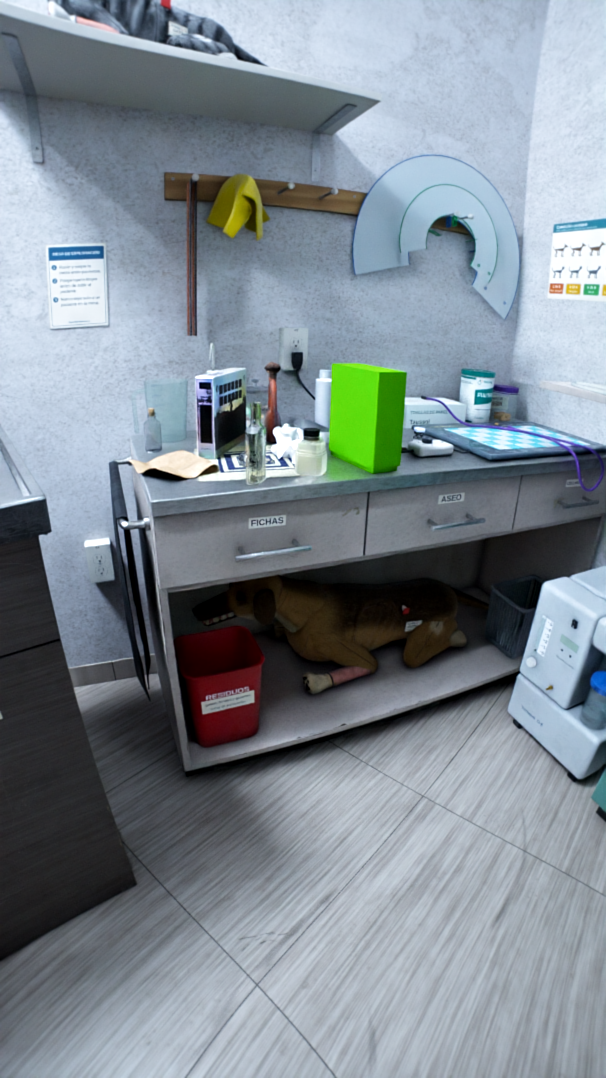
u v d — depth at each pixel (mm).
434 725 1446
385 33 1142
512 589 1851
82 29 743
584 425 1476
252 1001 756
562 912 893
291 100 991
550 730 1255
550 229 1434
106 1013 730
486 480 1159
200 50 842
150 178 1093
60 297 1124
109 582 1459
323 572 1723
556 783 1216
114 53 793
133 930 856
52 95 936
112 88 917
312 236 1304
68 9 777
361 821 1135
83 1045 694
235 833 1093
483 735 1401
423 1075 674
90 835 821
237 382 1166
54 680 691
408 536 1128
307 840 1083
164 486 936
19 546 603
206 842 1064
